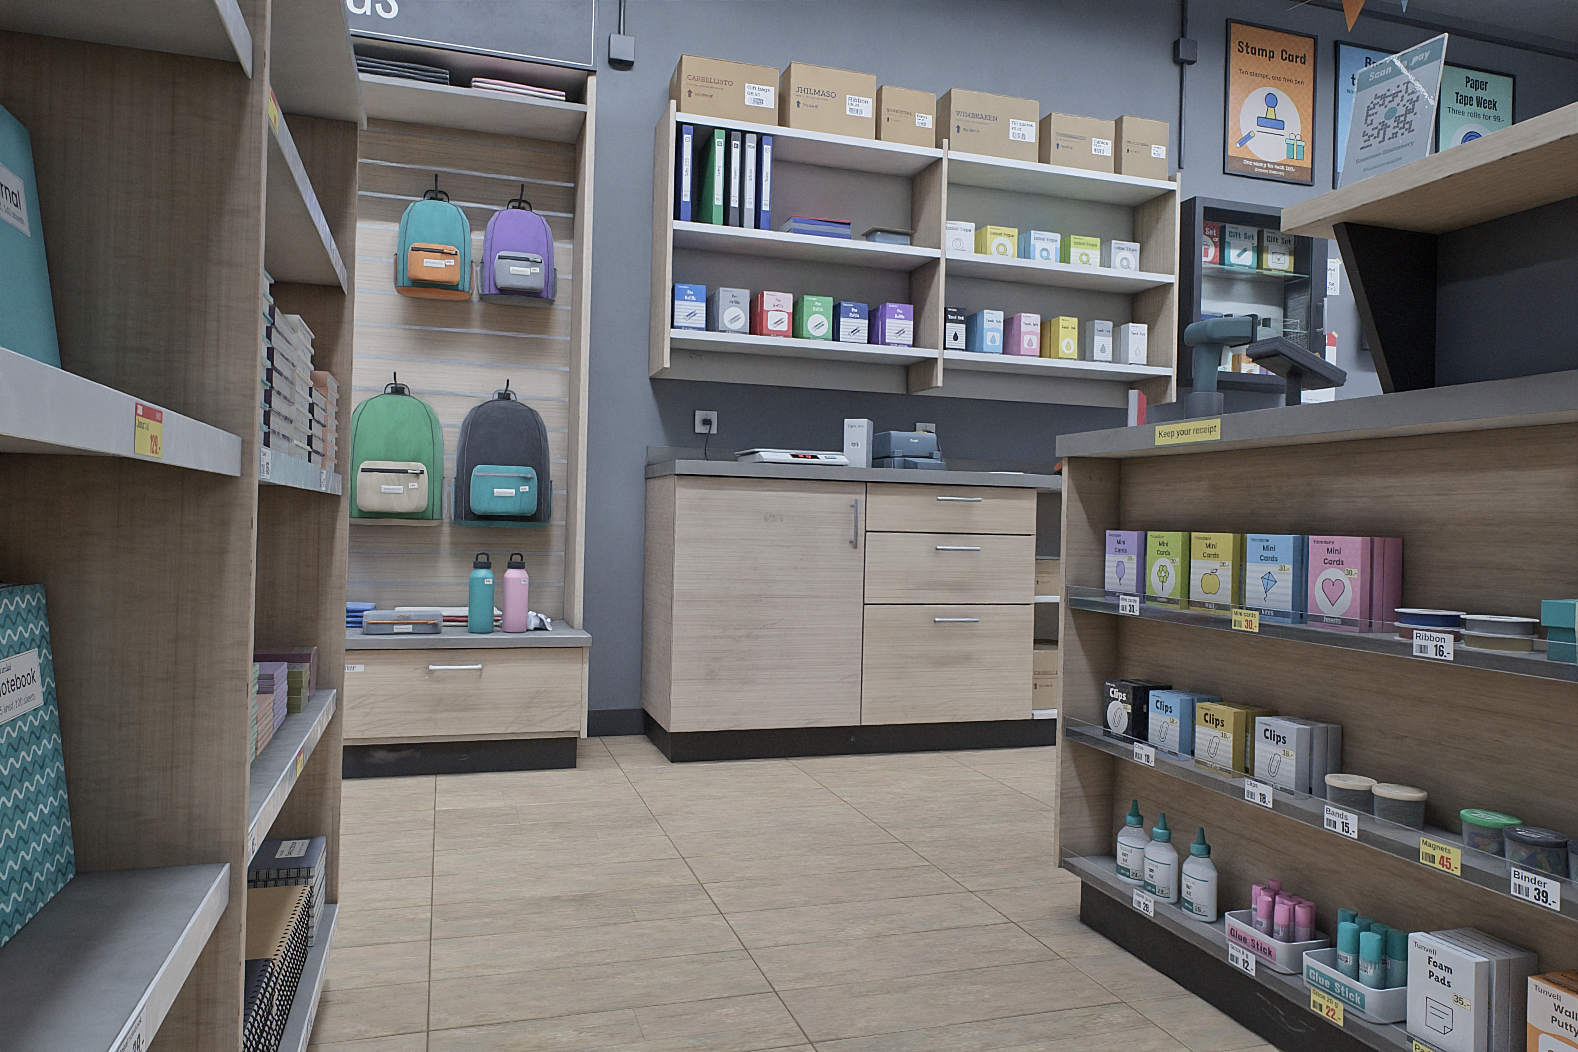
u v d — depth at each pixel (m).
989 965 1.769
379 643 2.856
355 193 1.602
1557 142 1.003
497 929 1.871
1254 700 1.662
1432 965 1.244
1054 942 1.874
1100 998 1.654
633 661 3.579
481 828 2.470
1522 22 4.693
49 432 0.415
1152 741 1.769
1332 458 1.528
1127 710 1.835
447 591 3.361
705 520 3.148
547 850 2.320
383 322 3.303
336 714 1.595
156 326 0.788
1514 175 1.096
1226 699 1.722
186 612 0.795
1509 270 1.226
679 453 3.603
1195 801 1.786
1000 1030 1.541
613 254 3.556
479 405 3.308
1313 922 1.506
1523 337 1.208
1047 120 3.801
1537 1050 1.147
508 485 3.238
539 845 2.354
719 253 3.650
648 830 2.487
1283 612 1.512
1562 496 1.212
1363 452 1.477
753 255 3.681
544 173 3.449
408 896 2.021
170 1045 0.792
